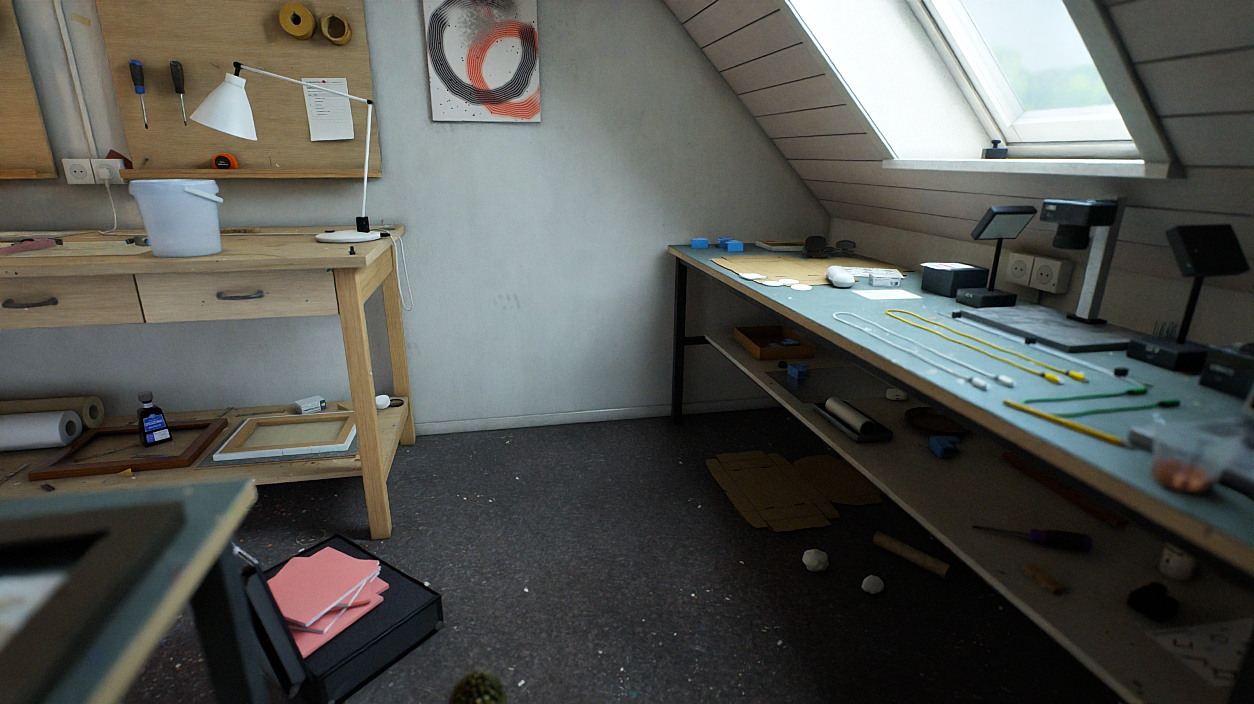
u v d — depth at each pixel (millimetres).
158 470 1926
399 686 1417
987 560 1189
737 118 2543
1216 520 645
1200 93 991
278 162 2235
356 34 2164
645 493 2227
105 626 493
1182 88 1008
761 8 1837
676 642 1547
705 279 2726
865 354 1225
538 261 2557
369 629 1451
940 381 1039
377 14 2185
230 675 719
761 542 1948
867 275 1932
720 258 2245
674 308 2658
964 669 1469
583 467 2411
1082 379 1038
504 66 2295
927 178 1851
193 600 682
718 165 2585
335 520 2058
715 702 1378
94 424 2210
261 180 2269
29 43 2018
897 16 1753
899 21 1759
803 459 2458
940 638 1563
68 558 579
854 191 2338
